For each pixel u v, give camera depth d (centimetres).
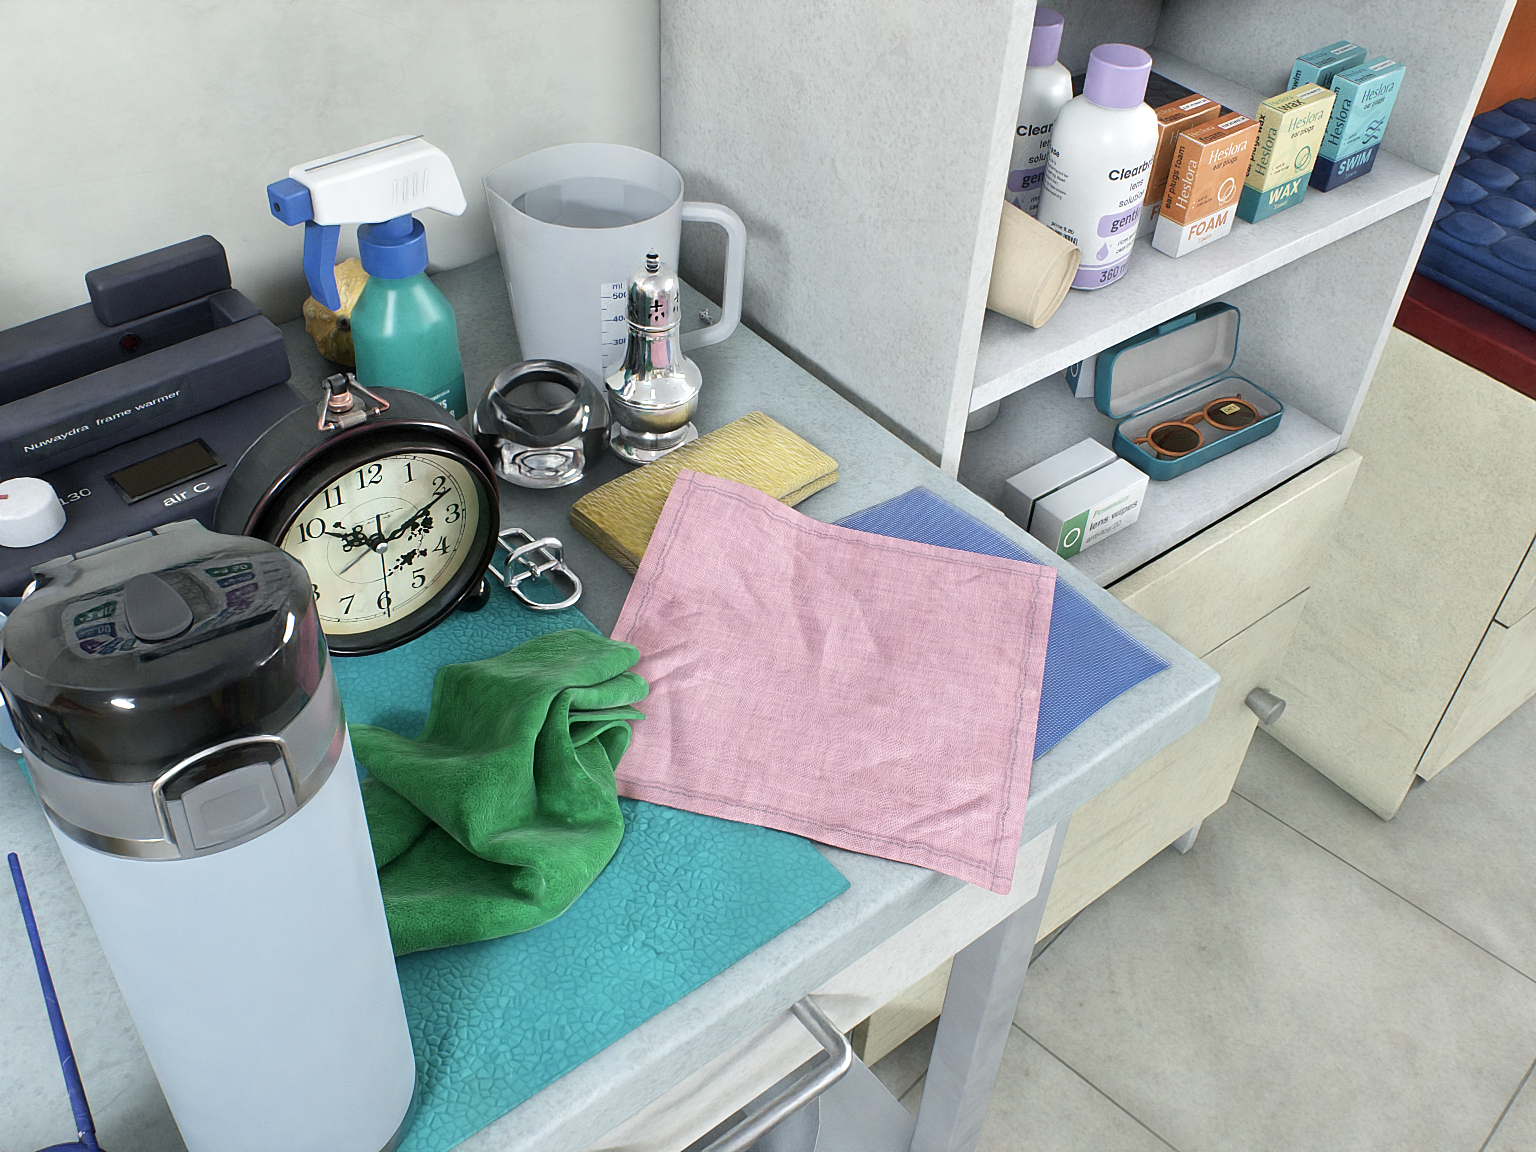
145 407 70.8
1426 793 183.1
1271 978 162.1
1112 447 129.1
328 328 85.1
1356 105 108.7
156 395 70.8
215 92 82.1
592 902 61.5
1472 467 151.5
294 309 92.9
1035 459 128.2
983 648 74.0
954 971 95.0
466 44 90.3
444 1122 54.0
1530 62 181.5
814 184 92.2
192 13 78.9
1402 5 113.5
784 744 68.5
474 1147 53.7
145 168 81.9
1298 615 147.3
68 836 38.0
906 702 70.9
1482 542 154.0
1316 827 178.2
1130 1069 153.0
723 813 65.1
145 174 82.1
